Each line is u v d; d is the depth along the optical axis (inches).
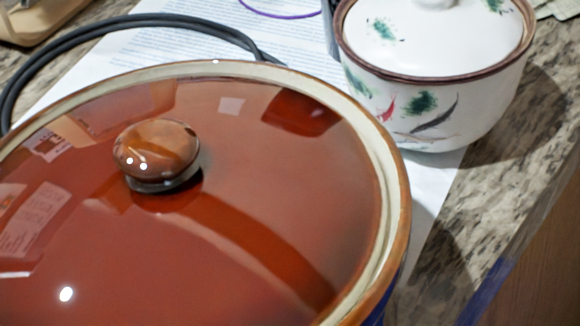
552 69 22.20
